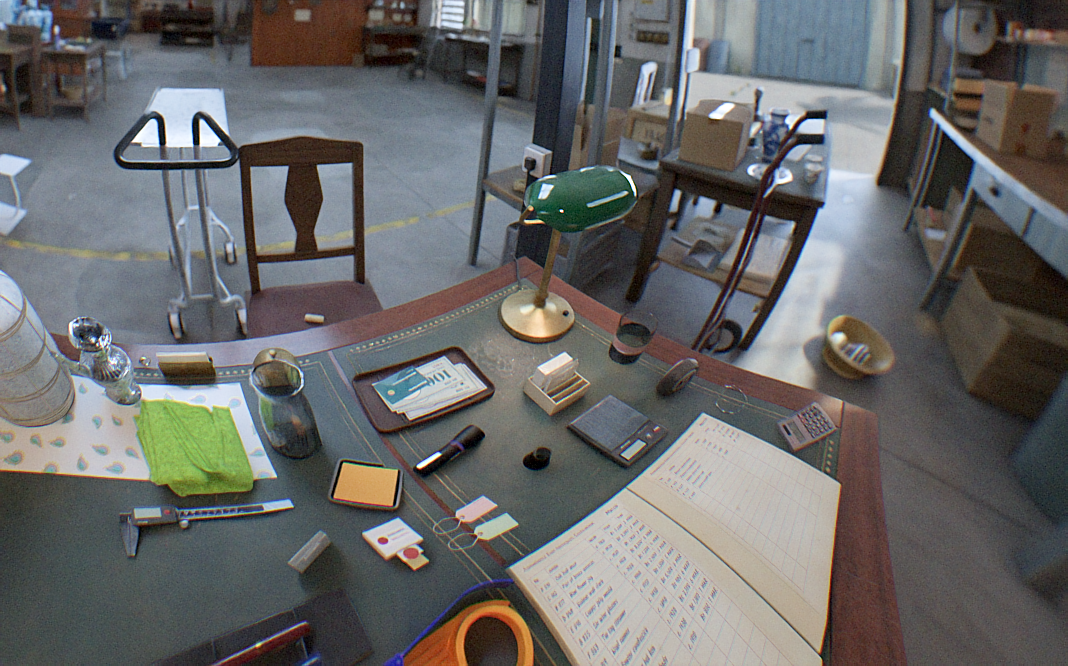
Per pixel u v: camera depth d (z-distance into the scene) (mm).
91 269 1200
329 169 2973
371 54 7718
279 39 7249
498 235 2119
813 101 4568
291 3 7224
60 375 199
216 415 304
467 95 5937
